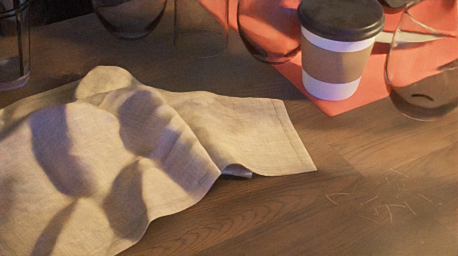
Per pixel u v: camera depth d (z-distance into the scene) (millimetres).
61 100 842
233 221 720
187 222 717
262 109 838
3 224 704
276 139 809
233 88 875
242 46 940
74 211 706
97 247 686
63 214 709
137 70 894
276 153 793
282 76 897
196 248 693
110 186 737
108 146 763
